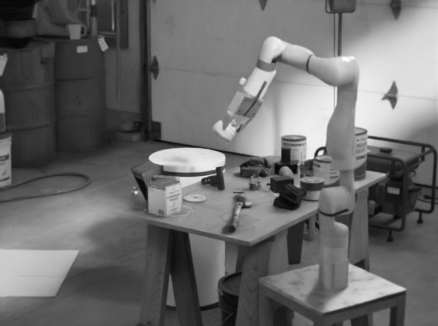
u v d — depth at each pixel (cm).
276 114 693.1
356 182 371.0
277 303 329.7
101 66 738.1
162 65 747.7
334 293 302.9
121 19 769.2
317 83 667.1
